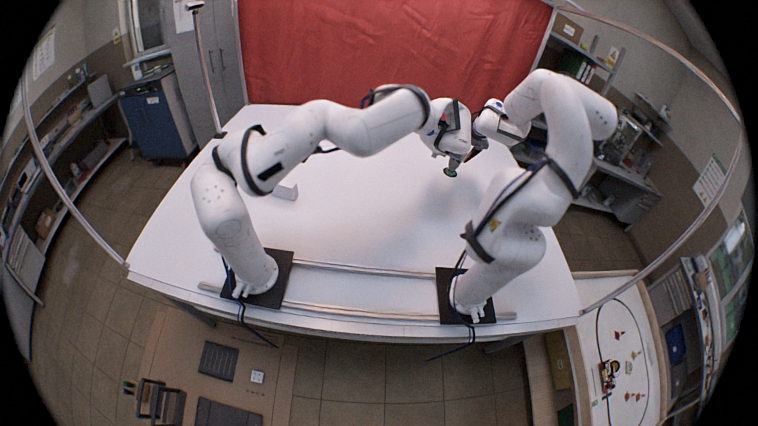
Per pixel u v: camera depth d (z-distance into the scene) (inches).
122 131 76.73
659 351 24.80
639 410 17.45
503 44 38.19
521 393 41.12
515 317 24.02
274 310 22.42
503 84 45.39
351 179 36.82
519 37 36.46
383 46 41.45
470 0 32.48
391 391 41.24
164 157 67.99
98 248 45.97
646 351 26.75
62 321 25.26
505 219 13.76
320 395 38.99
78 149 53.78
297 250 27.47
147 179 68.58
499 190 14.00
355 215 32.19
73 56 28.43
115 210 56.67
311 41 40.90
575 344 28.66
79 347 24.88
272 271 23.73
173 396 30.56
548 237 34.51
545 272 29.70
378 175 38.28
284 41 40.43
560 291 27.73
